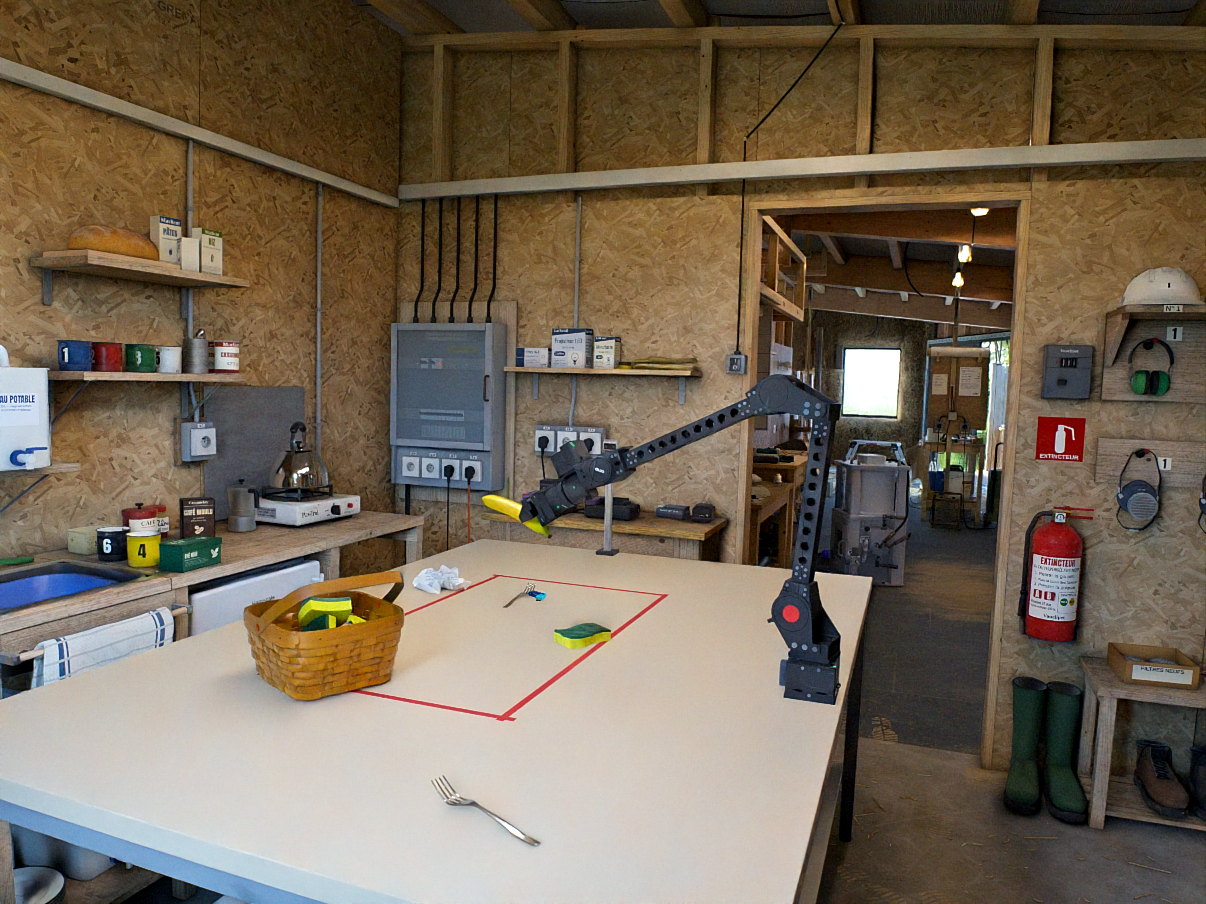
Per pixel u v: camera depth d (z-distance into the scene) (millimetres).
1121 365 2789
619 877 939
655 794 1137
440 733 1315
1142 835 2588
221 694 1441
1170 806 2563
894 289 9146
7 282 2166
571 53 3470
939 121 3057
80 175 2340
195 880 1008
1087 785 2816
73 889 1975
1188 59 2761
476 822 1050
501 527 3299
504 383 3606
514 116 3660
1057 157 2790
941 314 12198
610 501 2729
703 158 3282
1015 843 2541
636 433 3448
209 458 2780
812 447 1499
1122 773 2890
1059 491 2906
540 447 3494
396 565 3912
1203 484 2694
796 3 3169
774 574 2515
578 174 3406
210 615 2204
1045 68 2836
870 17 3229
